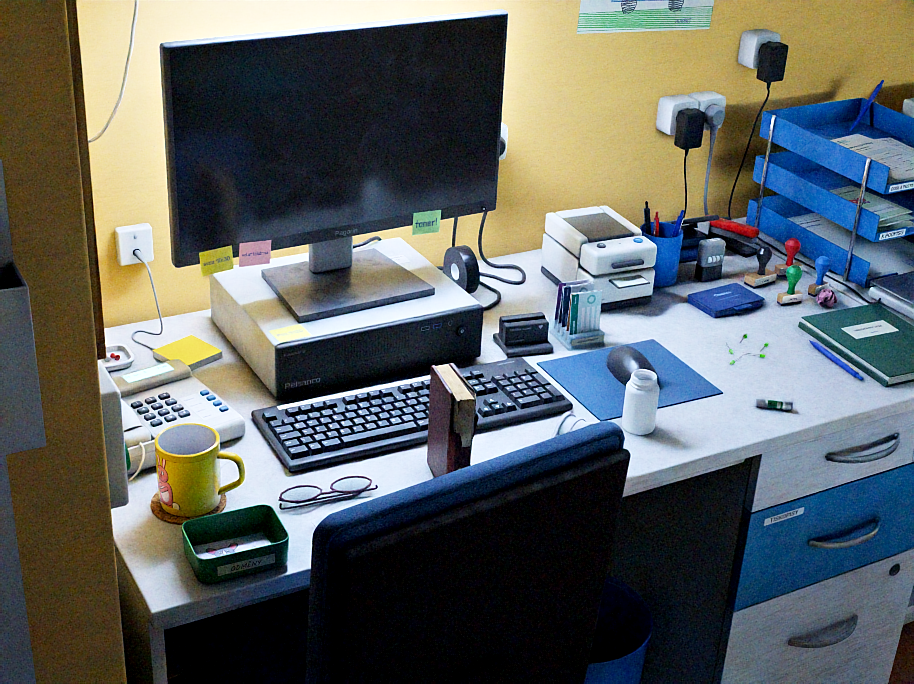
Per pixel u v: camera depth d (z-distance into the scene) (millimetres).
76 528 1400
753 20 2507
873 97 2606
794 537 2099
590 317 2121
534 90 2334
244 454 1805
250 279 2077
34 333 1283
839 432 2039
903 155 2467
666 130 2477
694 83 2504
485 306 2232
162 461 1630
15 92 1176
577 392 1993
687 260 2450
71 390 1328
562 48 2325
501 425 1904
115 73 1959
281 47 1834
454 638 1573
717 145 2599
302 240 1984
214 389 1957
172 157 1820
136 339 2084
